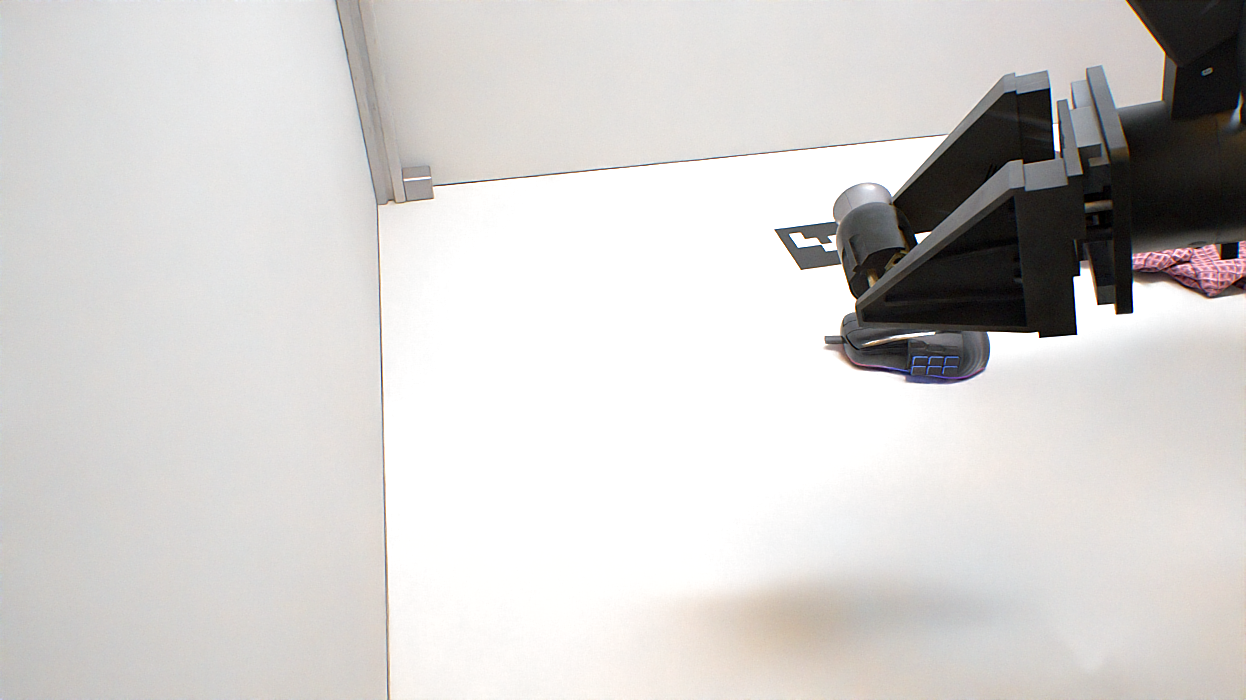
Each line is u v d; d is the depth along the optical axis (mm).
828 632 565
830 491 652
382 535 604
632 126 979
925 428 703
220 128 311
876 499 647
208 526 238
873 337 744
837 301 826
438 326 790
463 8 858
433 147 943
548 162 985
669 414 710
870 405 722
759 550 611
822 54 974
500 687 533
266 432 316
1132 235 364
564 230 910
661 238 901
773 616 573
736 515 634
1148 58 1075
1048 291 350
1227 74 337
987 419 712
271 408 328
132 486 191
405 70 884
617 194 965
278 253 381
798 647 556
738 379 743
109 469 181
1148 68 1085
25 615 142
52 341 164
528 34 888
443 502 639
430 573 593
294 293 405
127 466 190
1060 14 1009
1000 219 362
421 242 889
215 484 249
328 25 711
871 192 447
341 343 533
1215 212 348
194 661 214
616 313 808
